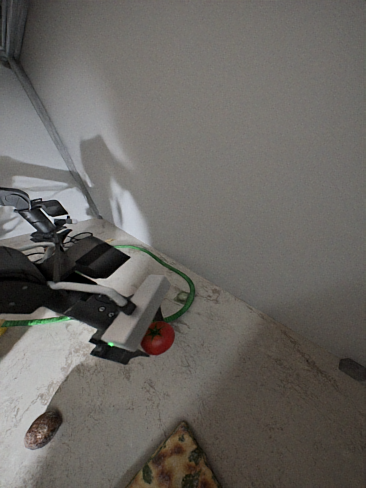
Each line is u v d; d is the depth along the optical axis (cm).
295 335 34.6
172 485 17.5
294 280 27.6
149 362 30.5
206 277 49.8
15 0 33.1
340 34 12.0
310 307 28.6
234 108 19.3
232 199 26.9
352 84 12.8
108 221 96.7
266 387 27.0
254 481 19.2
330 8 11.7
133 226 70.1
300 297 28.8
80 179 83.9
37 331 36.3
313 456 20.8
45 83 49.8
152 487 17.4
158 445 21.7
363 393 26.1
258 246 28.8
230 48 16.5
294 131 16.8
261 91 16.8
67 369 29.7
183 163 29.8
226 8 15.1
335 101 13.9
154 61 22.7
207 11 16.1
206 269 46.9
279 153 18.8
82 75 35.3
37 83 53.9
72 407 25.2
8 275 11.7
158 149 32.2
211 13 16.0
